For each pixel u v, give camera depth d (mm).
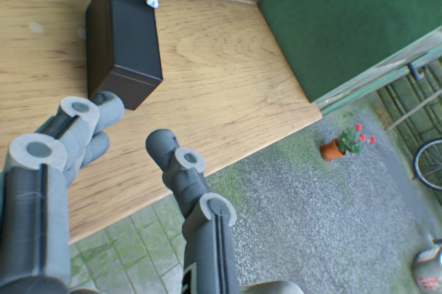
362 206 2759
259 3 555
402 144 4263
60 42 270
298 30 525
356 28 472
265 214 1876
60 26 276
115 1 257
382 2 444
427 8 417
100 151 138
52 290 66
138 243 1290
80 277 1105
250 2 548
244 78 440
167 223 1415
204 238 111
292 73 548
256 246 1724
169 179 141
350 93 1045
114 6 254
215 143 349
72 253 1119
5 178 86
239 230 1686
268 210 1908
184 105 340
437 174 4225
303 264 1928
